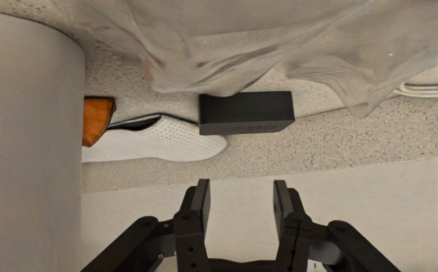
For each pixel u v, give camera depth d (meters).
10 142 0.159
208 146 0.496
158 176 0.664
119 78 0.283
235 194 0.551
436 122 0.362
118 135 0.470
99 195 0.827
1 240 0.148
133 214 0.725
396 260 0.381
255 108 0.338
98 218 0.816
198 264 0.114
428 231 0.364
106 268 0.118
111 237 0.769
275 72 0.292
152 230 0.141
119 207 0.763
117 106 0.366
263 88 0.334
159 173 0.663
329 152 0.440
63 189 0.182
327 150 0.443
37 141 0.171
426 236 0.365
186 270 0.111
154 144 0.477
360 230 0.415
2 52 0.166
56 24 0.189
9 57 0.167
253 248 0.514
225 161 0.555
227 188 0.564
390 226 0.392
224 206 0.563
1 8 0.168
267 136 0.507
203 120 0.331
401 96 0.391
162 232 0.147
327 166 0.440
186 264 0.114
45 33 0.185
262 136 0.513
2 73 0.164
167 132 0.421
